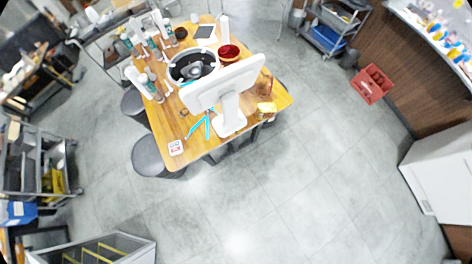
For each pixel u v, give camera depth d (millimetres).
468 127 682
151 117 790
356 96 1678
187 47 994
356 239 1100
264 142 1477
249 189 1320
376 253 1021
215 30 1062
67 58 1845
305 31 1918
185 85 853
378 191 1251
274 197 1290
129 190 1310
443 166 799
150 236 1158
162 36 1066
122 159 1426
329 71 1822
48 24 1419
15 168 756
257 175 1364
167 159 704
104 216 1201
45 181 1038
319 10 1624
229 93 496
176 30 1017
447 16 1364
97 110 1667
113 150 1463
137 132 1537
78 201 1238
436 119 1083
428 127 1205
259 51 1946
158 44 1028
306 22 1860
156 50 873
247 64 406
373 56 1521
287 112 1594
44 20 1326
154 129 763
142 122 1291
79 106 1711
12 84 1030
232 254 1115
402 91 1373
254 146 1464
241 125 748
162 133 754
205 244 1148
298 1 2021
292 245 1128
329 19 1493
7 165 890
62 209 1186
